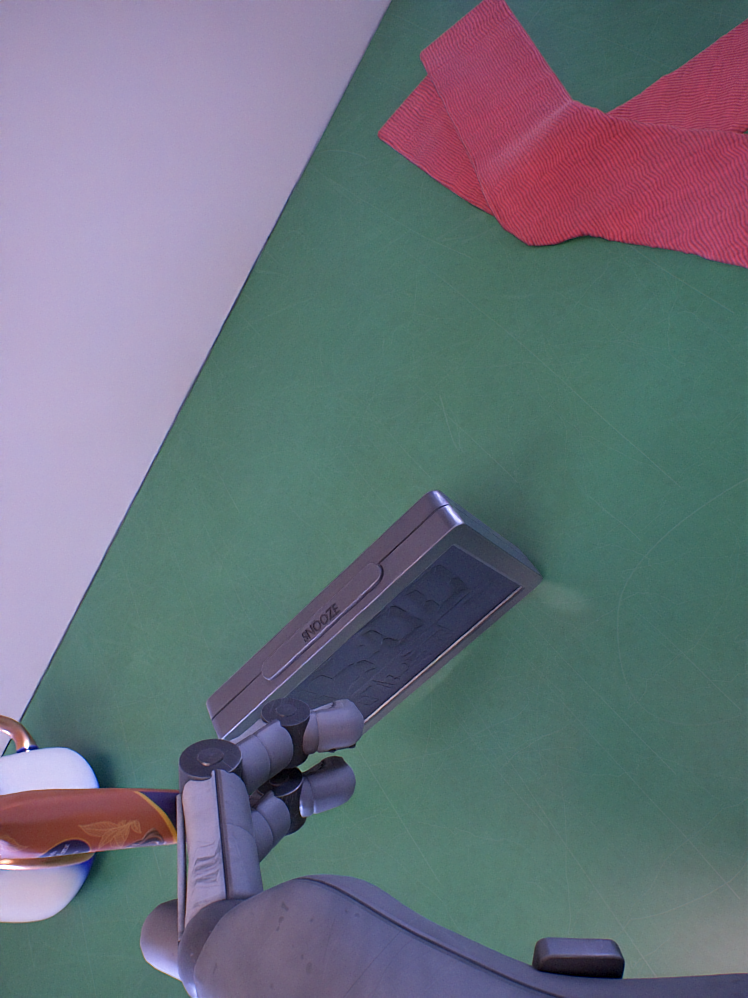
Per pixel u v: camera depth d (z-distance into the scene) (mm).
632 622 307
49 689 543
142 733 465
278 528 455
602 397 351
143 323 516
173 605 490
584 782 297
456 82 488
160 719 460
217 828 146
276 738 182
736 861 258
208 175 515
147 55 455
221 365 552
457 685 345
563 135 397
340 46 562
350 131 555
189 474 529
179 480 534
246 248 560
